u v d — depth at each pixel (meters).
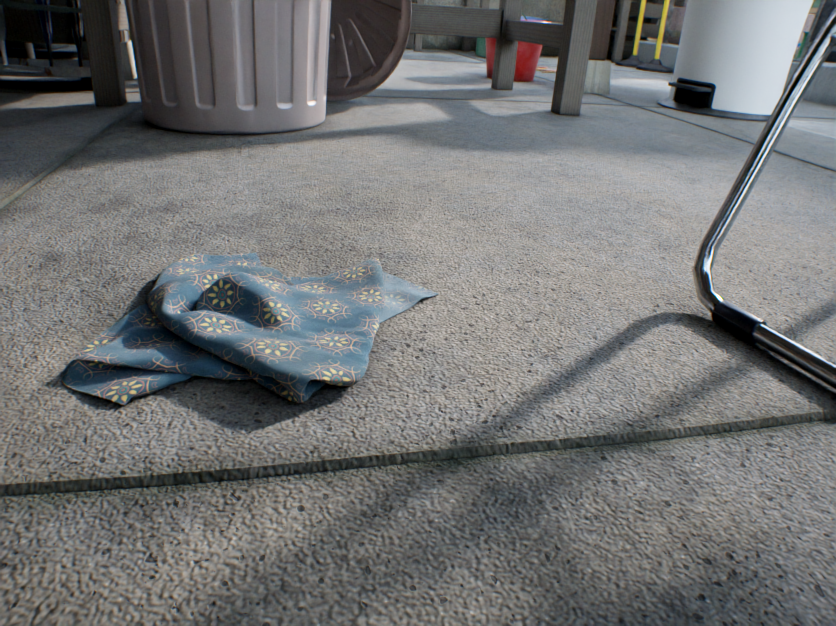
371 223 0.689
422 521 0.290
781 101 0.485
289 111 1.121
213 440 0.334
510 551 0.276
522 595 0.255
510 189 0.860
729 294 0.561
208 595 0.245
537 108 1.655
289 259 0.577
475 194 0.826
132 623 0.231
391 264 0.581
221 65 1.027
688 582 0.264
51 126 1.111
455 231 0.681
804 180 1.053
